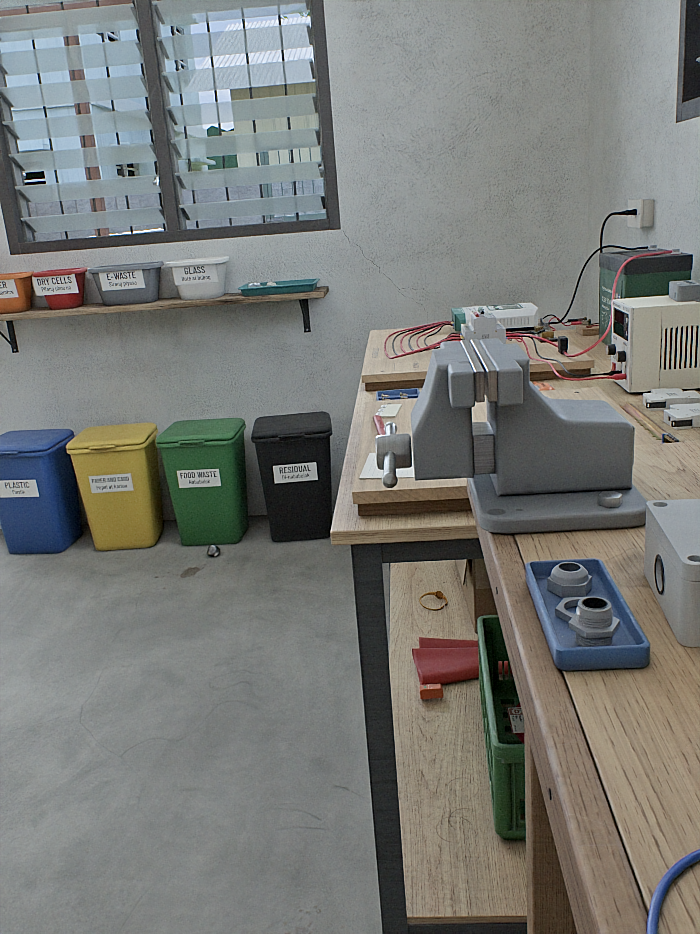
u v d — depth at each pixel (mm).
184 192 7975
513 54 2696
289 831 1578
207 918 1397
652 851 321
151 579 2738
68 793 1734
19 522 2990
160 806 1673
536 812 870
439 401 646
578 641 460
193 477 2890
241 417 3121
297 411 3102
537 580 545
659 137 2033
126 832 1610
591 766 371
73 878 1506
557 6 2647
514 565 576
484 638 1483
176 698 2046
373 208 2865
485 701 1392
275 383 3073
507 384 606
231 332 3024
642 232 2218
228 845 1555
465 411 648
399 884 1102
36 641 2387
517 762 1191
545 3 2646
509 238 2871
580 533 621
